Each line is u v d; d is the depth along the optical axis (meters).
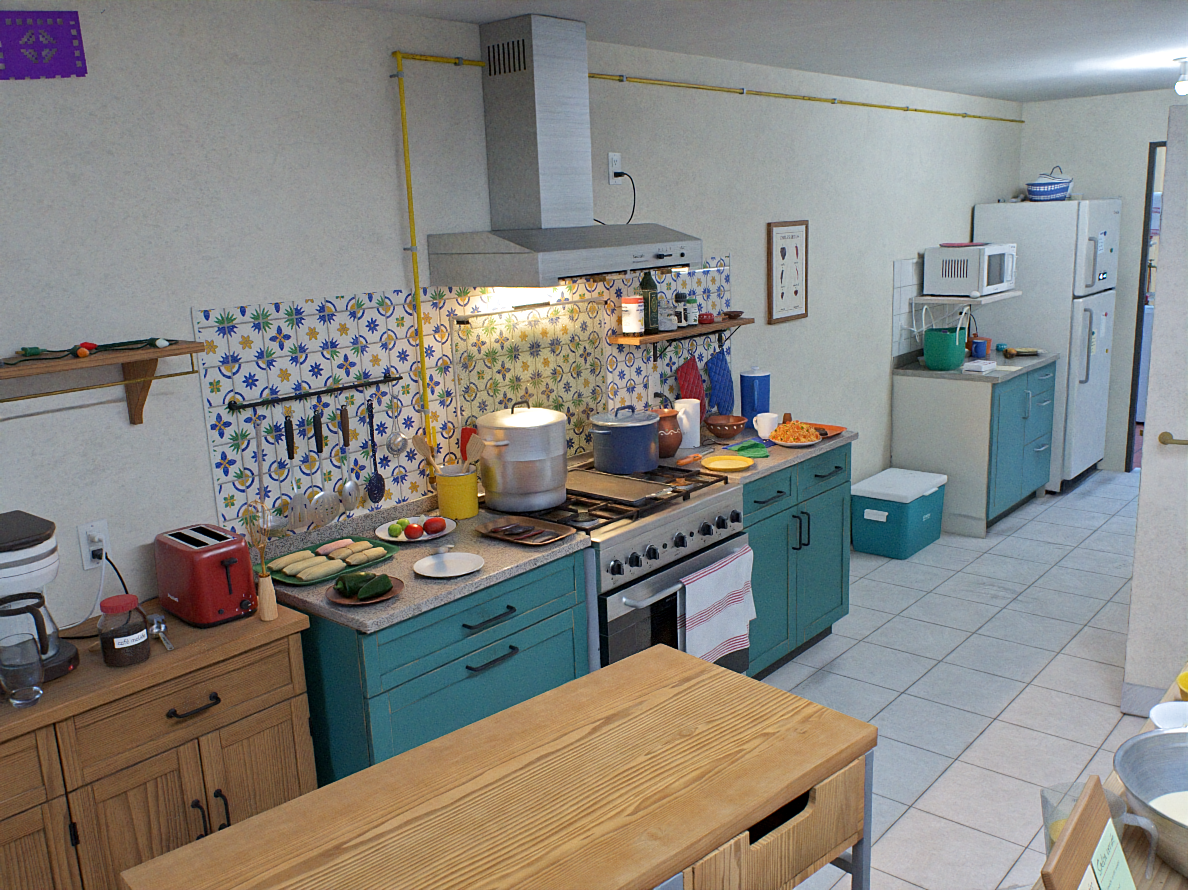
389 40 3.008
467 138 3.274
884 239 5.529
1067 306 6.078
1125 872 1.281
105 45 2.413
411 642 2.570
